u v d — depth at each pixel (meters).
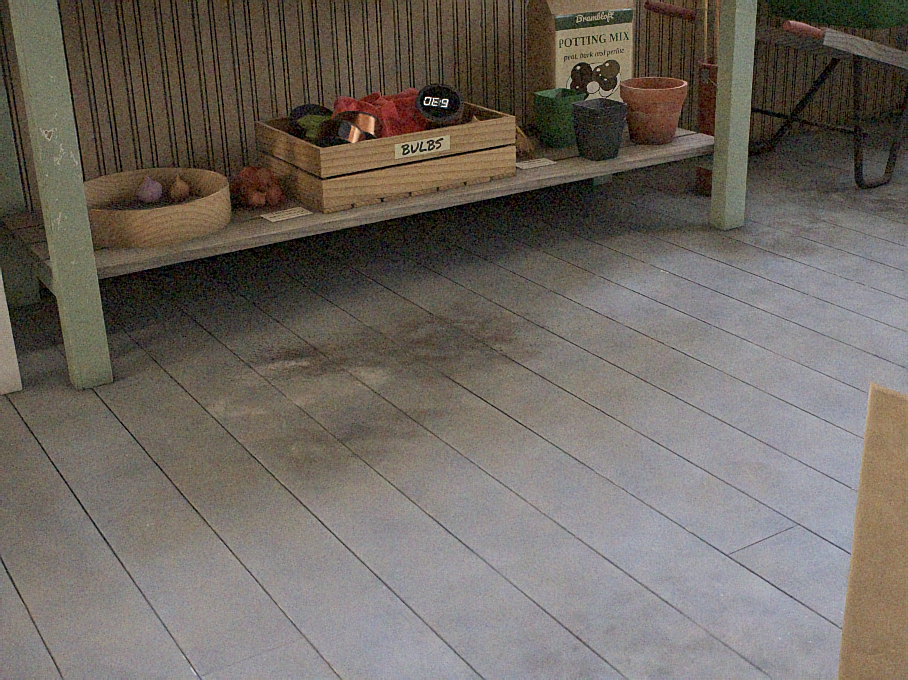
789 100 3.709
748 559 1.602
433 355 2.257
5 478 1.867
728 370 2.157
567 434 1.948
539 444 1.919
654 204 3.111
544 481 1.810
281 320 2.443
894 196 3.117
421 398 2.088
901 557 1.180
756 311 2.412
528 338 2.319
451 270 2.690
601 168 2.698
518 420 1.999
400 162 2.476
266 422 2.020
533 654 1.431
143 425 2.023
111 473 1.872
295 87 2.833
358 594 1.555
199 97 2.718
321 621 1.504
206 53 2.694
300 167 2.469
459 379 2.155
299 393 2.121
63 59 1.963
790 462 1.841
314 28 2.813
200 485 1.829
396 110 2.555
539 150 2.847
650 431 1.948
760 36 3.342
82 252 2.080
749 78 2.781
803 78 3.714
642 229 2.922
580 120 2.728
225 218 2.366
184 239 2.283
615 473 1.826
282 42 2.781
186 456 1.917
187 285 2.652
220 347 2.323
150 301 2.566
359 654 1.441
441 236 2.917
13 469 1.893
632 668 1.402
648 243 2.823
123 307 2.538
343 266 2.737
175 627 1.501
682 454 1.875
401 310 2.473
